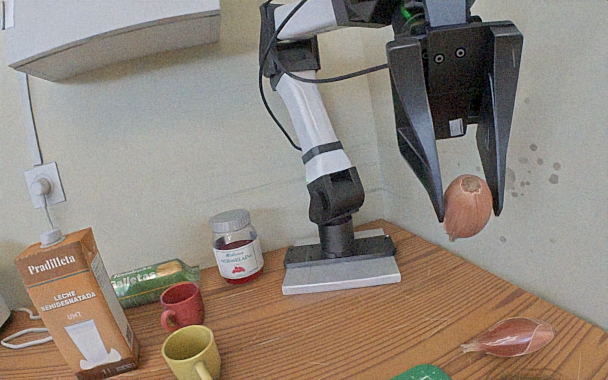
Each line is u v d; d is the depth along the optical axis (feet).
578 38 0.667
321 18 1.120
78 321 0.880
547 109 0.876
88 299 0.897
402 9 0.779
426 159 0.599
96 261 0.983
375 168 2.252
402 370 0.861
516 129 1.041
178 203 1.853
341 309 1.269
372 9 0.812
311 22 1.195
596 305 0.764
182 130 1.778
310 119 1.498
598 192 0.736
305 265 1.617
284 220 2.102
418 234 1.941
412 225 1.992
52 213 1.583
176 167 1.809
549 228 0.968
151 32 1.278
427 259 1.532
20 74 1.327
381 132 2.110
